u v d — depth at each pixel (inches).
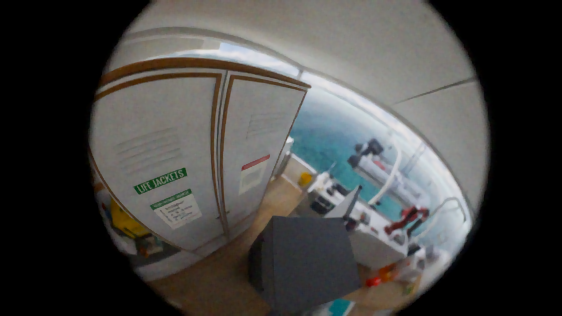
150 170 6.94
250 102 14.29
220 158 15.40
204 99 9.34
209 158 13.83
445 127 8.10
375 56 9.26
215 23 11.07
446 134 9.10
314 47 16.86
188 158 11.04
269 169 31.22
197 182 13.84
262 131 19.84
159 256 8.69
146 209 6.74
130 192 4.44
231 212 28.08
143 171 6.11
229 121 13.45
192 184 13.17
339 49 13.09
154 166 7.27
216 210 21.57
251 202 35.39
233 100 12.17
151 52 9.01
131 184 4.64
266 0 5.29
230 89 10.90
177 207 11.94
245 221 43.51
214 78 8.87
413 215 34.42
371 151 107.43
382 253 39.14
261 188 34.87
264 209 73.94
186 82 6.92
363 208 60.08
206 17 7.99
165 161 8.39
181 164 10.48
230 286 25.67
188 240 17.26
